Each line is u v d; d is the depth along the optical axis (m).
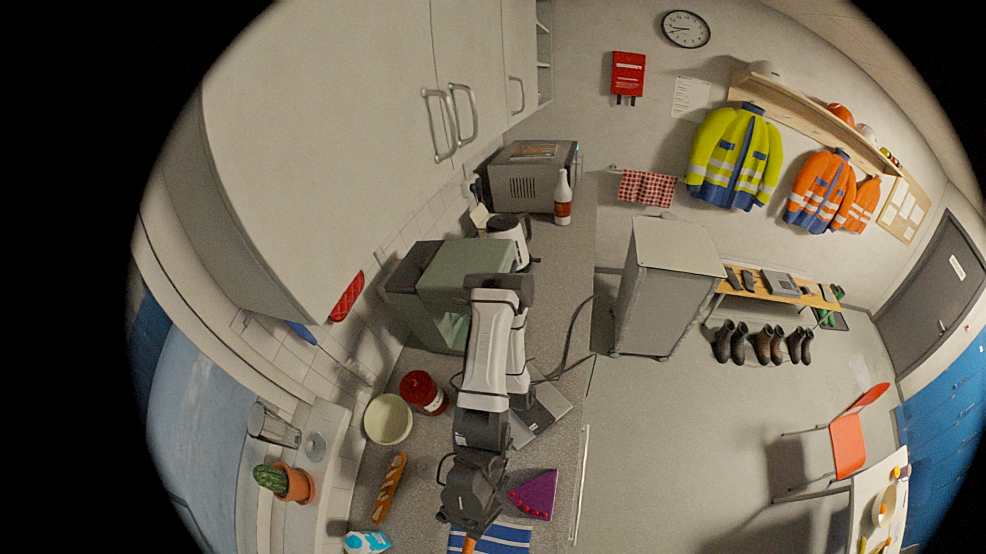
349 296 0.492
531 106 0.837
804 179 1.160
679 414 1.538
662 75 0.993
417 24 0.166
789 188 1.344
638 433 1.475
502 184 1.171
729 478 1.233
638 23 0.736
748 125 1.015
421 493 0.526
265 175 0.101
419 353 0.797
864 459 0.733
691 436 1.439
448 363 0.778
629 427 1.501
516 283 0.380
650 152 1.424
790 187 1.335
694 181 1.396
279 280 0.147
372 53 0.140
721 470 1.275
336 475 0.447
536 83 0.827
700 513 1.118
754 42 0.610
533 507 0.490
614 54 0.914
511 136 1.435
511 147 1.276
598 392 1.653
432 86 0.280
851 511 0.425
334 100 0.136
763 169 1.218
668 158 1.433
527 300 0.434
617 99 1.158
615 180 1.630
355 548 0.301
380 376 0.694
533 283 0.484
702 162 1.287
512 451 0.620
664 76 0.996
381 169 0.252
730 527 1.022
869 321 1.978
